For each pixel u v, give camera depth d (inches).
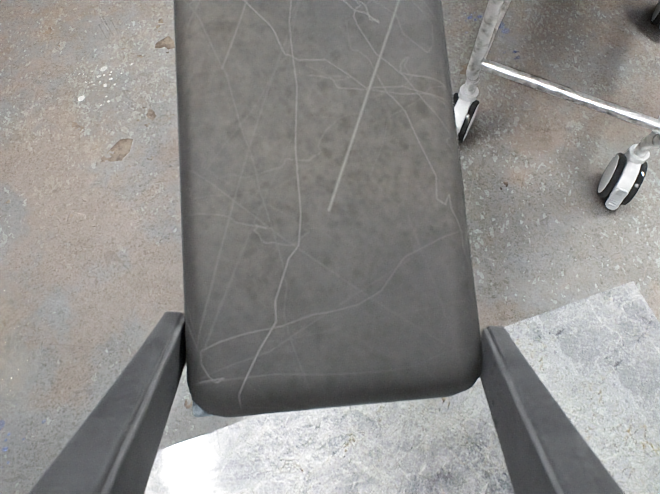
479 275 47.38
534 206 50.36
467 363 4.58
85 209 49.78
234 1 4.85
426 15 5.05
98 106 54.78
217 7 4.83
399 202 4.71
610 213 50.12
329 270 4.55
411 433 12.18
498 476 11.82
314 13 4.92
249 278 4.47
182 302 46.08
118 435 3.41
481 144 53.26
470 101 50.14
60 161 51.96
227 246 4.50
